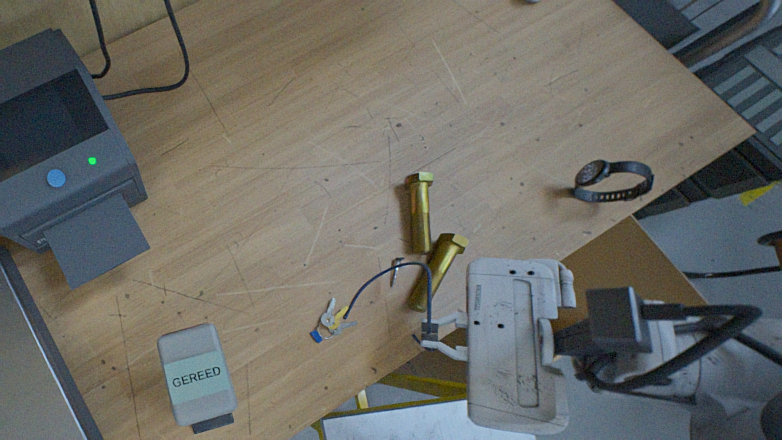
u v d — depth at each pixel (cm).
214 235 51.8
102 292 50.0
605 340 23.7
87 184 41.1
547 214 52.0
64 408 39.7
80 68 39.6
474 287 38.8
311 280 50.1
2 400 40.0
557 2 61.1
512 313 36.1
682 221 145.5
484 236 51.4
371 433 58.7
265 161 54.6
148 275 50.5
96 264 44.2
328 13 61.1
